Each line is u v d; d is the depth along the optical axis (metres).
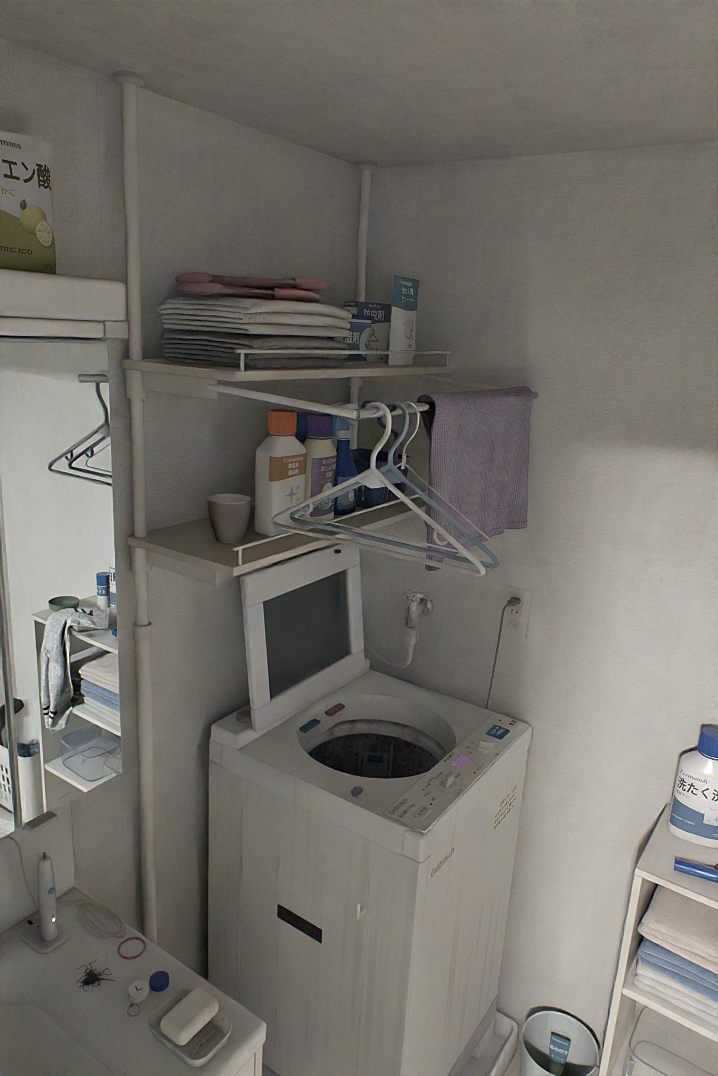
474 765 1.594
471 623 1.891
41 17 0.988
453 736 1.737
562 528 1.709
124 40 1.053
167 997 1.221
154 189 1.328
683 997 1.483
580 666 1.749
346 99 1.268
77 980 1.243
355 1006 1.553
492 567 1.121
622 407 1.584
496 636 1.858
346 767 1.956
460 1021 1.765
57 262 1.205
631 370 1.559
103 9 0.950
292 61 1.099
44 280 0.945
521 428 1.562
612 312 1.559
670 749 1.667
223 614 1.701
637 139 1.419
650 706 1.674
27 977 1.244
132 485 1.416
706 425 1.500
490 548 1.821
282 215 1.606
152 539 1.392
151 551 1.373
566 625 1.749
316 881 1.547
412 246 1.784
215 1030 1.161
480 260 1.696
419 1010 1.522
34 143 1.043
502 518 1.560
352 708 1.891
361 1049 1.568
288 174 1.597
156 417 1.432
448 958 1.607
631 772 1.729
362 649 1.951
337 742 1.925
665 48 0.976
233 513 1.358
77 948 1.306
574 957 1.910
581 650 1.740
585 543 1.685
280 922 1.637
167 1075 1.097
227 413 1.586
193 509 1.559
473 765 1.594
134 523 1.397
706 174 1.417
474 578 1.862
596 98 1.192
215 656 1.707
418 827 1.385
